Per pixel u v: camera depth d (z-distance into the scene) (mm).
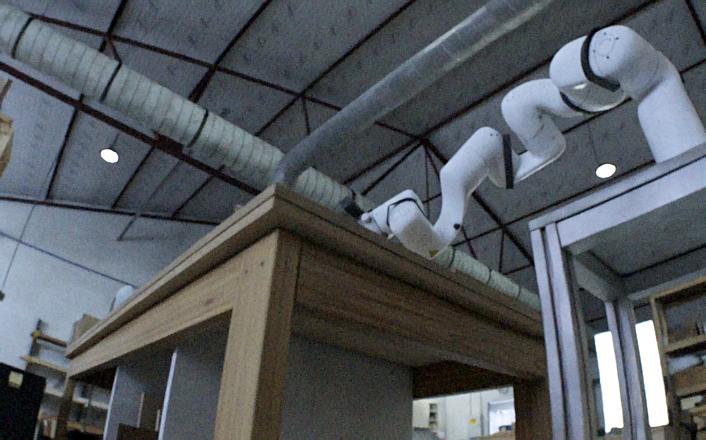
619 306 672
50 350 6209
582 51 658
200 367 788
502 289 6234
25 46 2731
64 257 6946
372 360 1094
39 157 5810
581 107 789
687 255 606
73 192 7054
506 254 9082
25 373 1392
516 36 5390
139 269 7905
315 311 547
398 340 643
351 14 4642
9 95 4420
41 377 1432
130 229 8054
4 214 6368
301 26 4684
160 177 7259
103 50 4256
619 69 606
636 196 470
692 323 3686
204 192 8148
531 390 903
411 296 671
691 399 8287
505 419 12095
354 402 1004
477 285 759
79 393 6282
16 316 5990
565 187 7462
